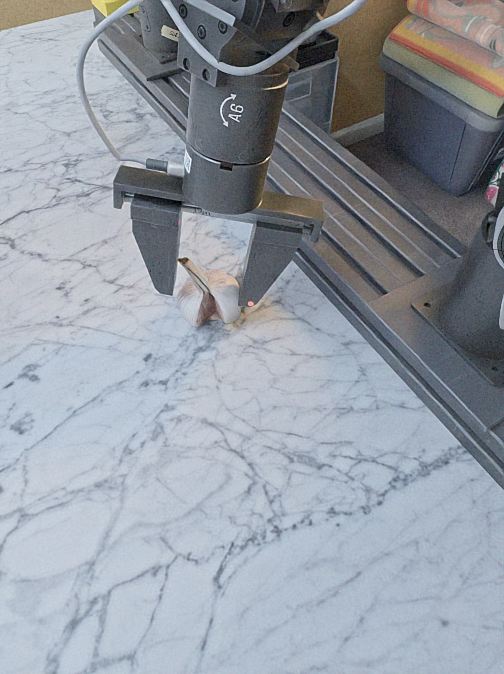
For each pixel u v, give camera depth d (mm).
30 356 432
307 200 374
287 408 401
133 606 318
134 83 685
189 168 331
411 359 389
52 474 370
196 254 504
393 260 440
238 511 353
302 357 429
